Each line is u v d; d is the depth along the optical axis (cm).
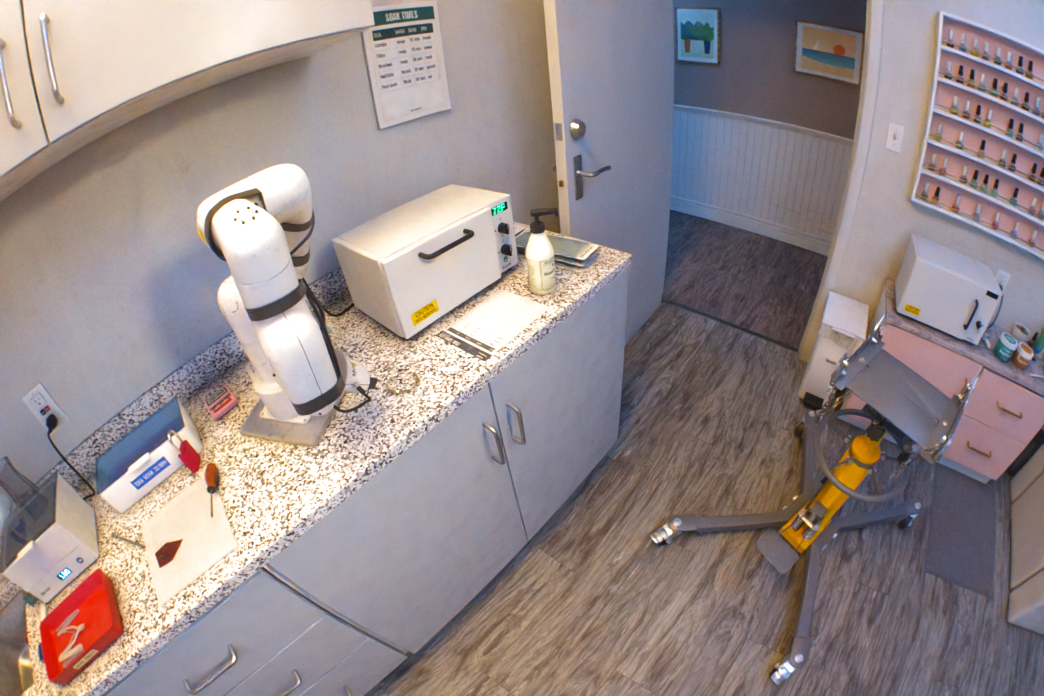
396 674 97.9
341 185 94.1
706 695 86.4
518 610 116.8
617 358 128.3
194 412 72.5
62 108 23.6
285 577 56.5
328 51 76.1
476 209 90.2
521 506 113.2
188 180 63.5
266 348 44.2
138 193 55.2
